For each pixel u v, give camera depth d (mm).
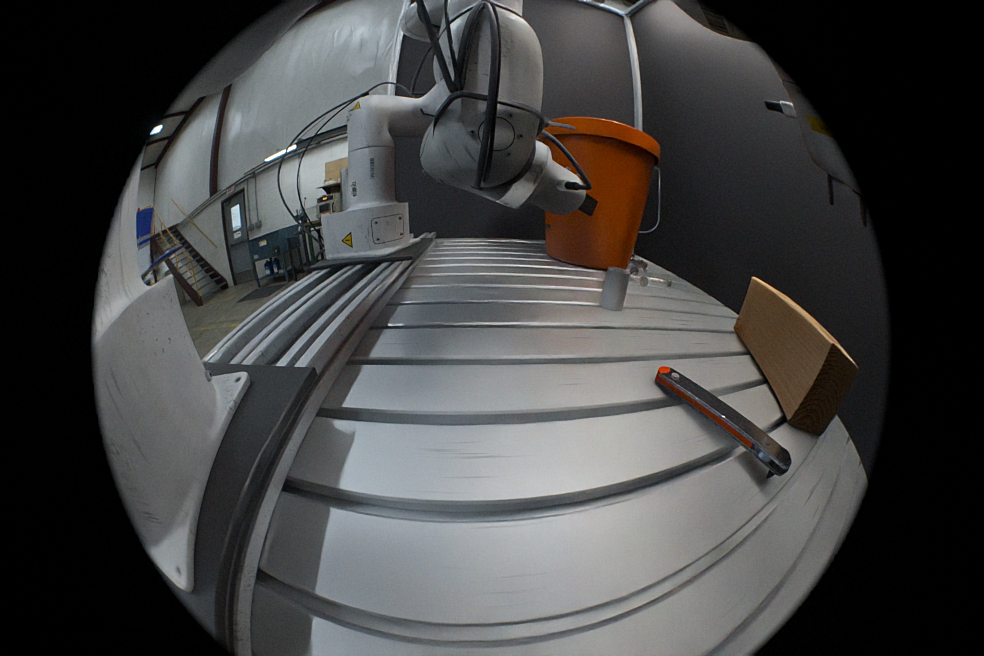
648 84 350
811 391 80
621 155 296
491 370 176
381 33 1532
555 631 52
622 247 407
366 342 202
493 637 51
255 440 68
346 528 77
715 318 292
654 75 304
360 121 235
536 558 74
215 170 2076
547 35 314
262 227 3162
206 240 2845
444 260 444
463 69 85
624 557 69
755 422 118
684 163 378
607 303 275
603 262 423
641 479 102
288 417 86
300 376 105
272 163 2517
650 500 90
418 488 100
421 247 376
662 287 398
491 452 120
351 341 183
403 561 70
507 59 87
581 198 209
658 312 284
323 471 98
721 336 240
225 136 1719
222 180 2390
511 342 208
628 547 73
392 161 308
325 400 140
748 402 137
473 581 66
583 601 56
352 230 315
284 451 92
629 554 70
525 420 149
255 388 92
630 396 154
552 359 194
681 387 142
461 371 174
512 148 131
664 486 106
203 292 3514
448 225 670
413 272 378
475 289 312
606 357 197
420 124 302
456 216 657
